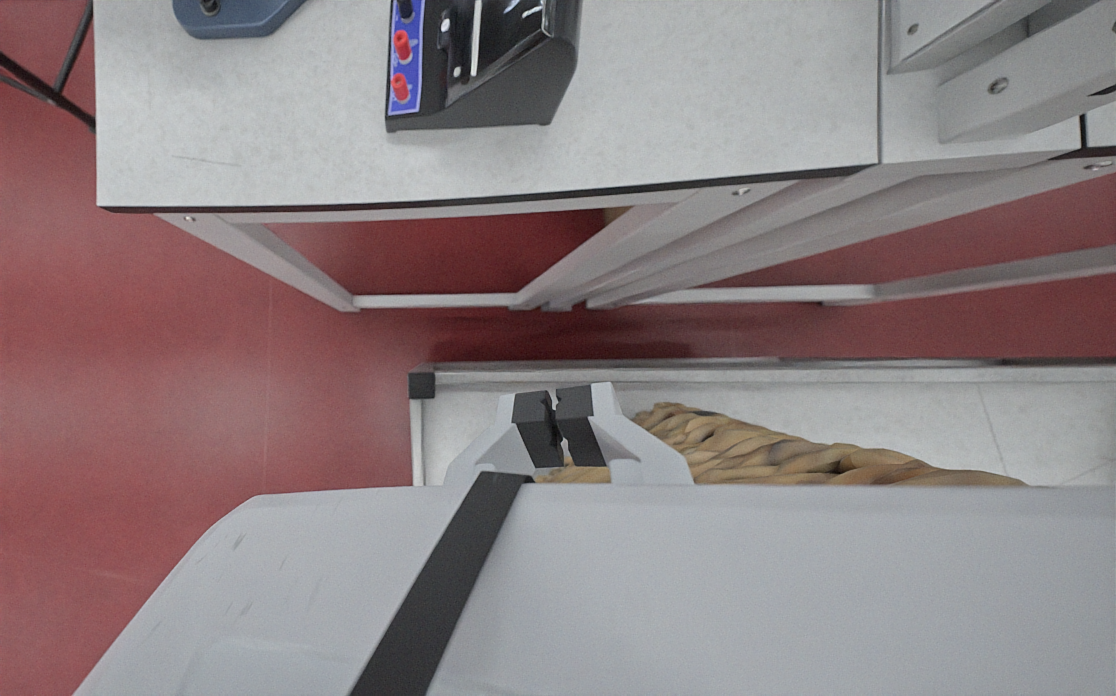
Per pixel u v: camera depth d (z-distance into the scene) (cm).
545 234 123.1
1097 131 31.6
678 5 35.2
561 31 27.3
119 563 132.2
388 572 9.2
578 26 28.5
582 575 7.6
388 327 127.0
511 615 7.5
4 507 137.8
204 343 134.0
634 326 118.5
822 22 33.9
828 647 5.9
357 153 37.7
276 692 8.6
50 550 135.0
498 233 124.8
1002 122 29.9
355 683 6.5
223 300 134.2
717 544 7.2
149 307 137.0
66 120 144.5
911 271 112.5
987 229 111.5
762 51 34.2
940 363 64.5
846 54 33.6
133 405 135.3
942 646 5.5
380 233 129.3
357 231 130.3
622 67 35.4
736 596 6.6
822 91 33.6
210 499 130.2
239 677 9.2
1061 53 27.1
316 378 128.7
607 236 54.9
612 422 11.3
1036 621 5.5
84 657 131.4
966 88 31.3
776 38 34.2
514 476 9.9
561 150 35.5
